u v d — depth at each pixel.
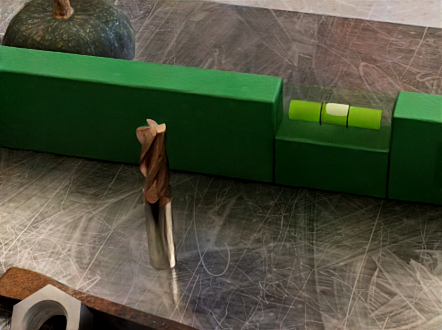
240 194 0.552
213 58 0.652
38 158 0.582
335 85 0.625
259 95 0.532
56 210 0.548
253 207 0.544
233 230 0.531
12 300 0.486
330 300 0.492
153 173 0.477
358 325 0.480
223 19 0.686
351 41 0.661
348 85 0.624
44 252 0.524
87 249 0.525
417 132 0.517
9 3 0.712
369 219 0.534
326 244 0.521
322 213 0.539
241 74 0.546
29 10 0.607
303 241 0.523
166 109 0.546
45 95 0.561
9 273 0.499
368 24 0.675
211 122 0.544
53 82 0.554
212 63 0.647
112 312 0.472
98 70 0.554
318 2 2.283
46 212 0.547
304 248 0.520
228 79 0.543
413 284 0.498
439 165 0.524
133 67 0.555
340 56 0.648
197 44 0.664
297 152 0.542
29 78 0.557
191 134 0.552
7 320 0.490
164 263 0.508
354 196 0.548
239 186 0.557
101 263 0.517
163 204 0.488
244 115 0.536
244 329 0.480
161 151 0.472
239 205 0.546
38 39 0.589
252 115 0.535
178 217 0.540
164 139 0.471
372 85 0.624
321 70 0.637
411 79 0.627
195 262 0.515
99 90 0.550
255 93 0.533
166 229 0.497
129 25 0.617
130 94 0.546
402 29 0.669
